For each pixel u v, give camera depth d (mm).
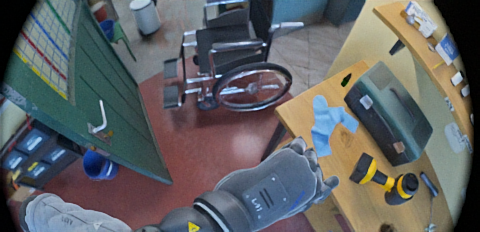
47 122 405
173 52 2045
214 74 1347
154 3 1910
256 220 197
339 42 2112
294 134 784
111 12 2402
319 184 221
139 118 1506
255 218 195
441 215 627
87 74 774
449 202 631
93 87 798
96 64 919
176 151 1694
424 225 624
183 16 2249
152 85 1911
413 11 443
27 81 312
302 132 785
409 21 453
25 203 202
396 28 449
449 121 551
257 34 1419
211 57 1181
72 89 585
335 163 742
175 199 1565
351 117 803
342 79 870
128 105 1332
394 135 639
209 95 1589
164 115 1802
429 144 713
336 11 2037
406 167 725
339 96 839
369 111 712
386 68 686
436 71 401
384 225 648
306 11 1914
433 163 715
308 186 212
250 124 1768
